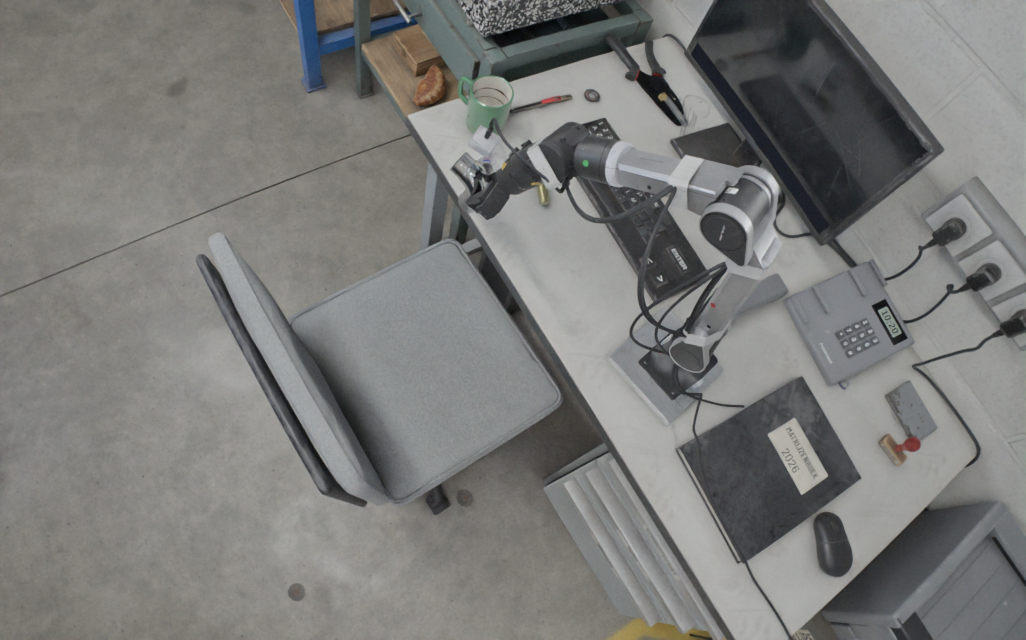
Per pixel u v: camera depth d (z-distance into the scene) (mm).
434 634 1494
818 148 1023
